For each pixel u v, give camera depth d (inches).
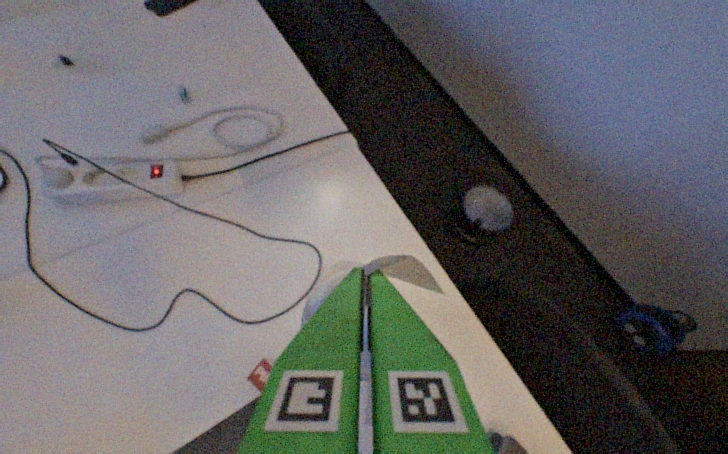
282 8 32.08
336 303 3.62
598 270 54.26
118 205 20.41
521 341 19.22
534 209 60.32
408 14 72.28
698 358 42.58
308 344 2.75
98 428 14.59
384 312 3.38
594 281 54.19
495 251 54.87
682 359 44.23
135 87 25.55
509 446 15.25
